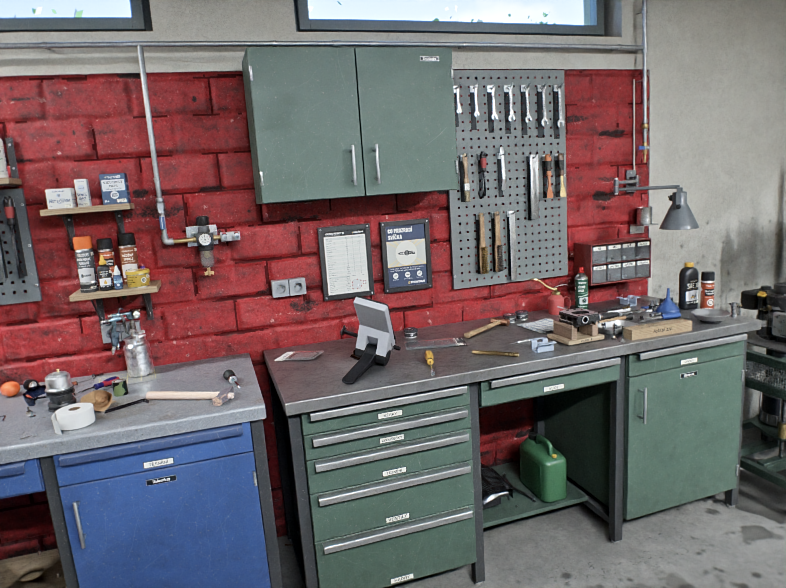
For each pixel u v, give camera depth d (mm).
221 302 2425
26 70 2069
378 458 1954
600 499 2545
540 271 2864
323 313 2560
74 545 1732
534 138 2711
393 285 2624
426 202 2628
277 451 2543
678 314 2519
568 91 2759
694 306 2671
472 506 2140
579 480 2687
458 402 2053
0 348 2194
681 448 2416
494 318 2640
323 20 2445
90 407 1764
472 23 2647
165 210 2295
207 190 2344
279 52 2082
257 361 2508
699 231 3127
